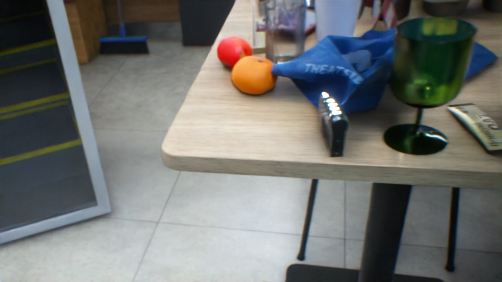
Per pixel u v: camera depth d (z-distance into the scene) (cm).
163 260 157.8
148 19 310.7
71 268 159.9
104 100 255.6
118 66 289.6
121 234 170.3
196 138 70.3
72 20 284.1
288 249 155.2
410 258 146.4
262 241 159.4
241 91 80.3
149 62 288.9
